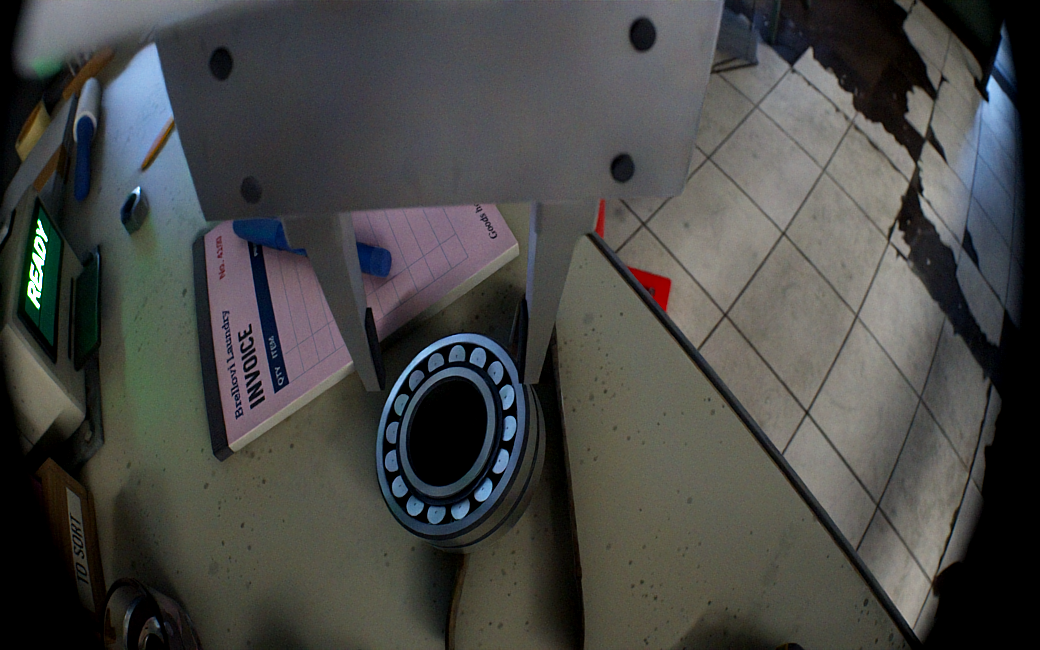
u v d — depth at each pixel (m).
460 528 0.183
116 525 0.214
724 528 0.198
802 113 1.592
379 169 0.112
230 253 0.314
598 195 0.123
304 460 0.241
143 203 0.361
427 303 0.275
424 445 0.227
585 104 0.108
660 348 0.253
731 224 1.388
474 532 0.184
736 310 1.244
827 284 1.230
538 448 0.203
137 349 0.289
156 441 0.249
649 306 0.272
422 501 0.197
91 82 0.494
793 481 0.204
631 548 0.202
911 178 1.378
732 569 0.187
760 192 1.433
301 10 0.088
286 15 0.088
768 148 1.523
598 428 0.236
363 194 0.115
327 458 0.241
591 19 0.097
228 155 0.104
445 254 0.290
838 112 1.578
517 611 0.194
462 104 0.105
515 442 0.194
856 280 1.216
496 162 0.114
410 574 0.207
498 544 0.212
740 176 1.476
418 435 0.224
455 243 0.293
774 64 1.745
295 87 0.097
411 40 0.095
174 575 0.201
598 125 0.111
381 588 0.204
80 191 0.394
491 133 0.110
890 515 0.845
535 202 0.136
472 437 0.241
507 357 0.216
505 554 0.209
